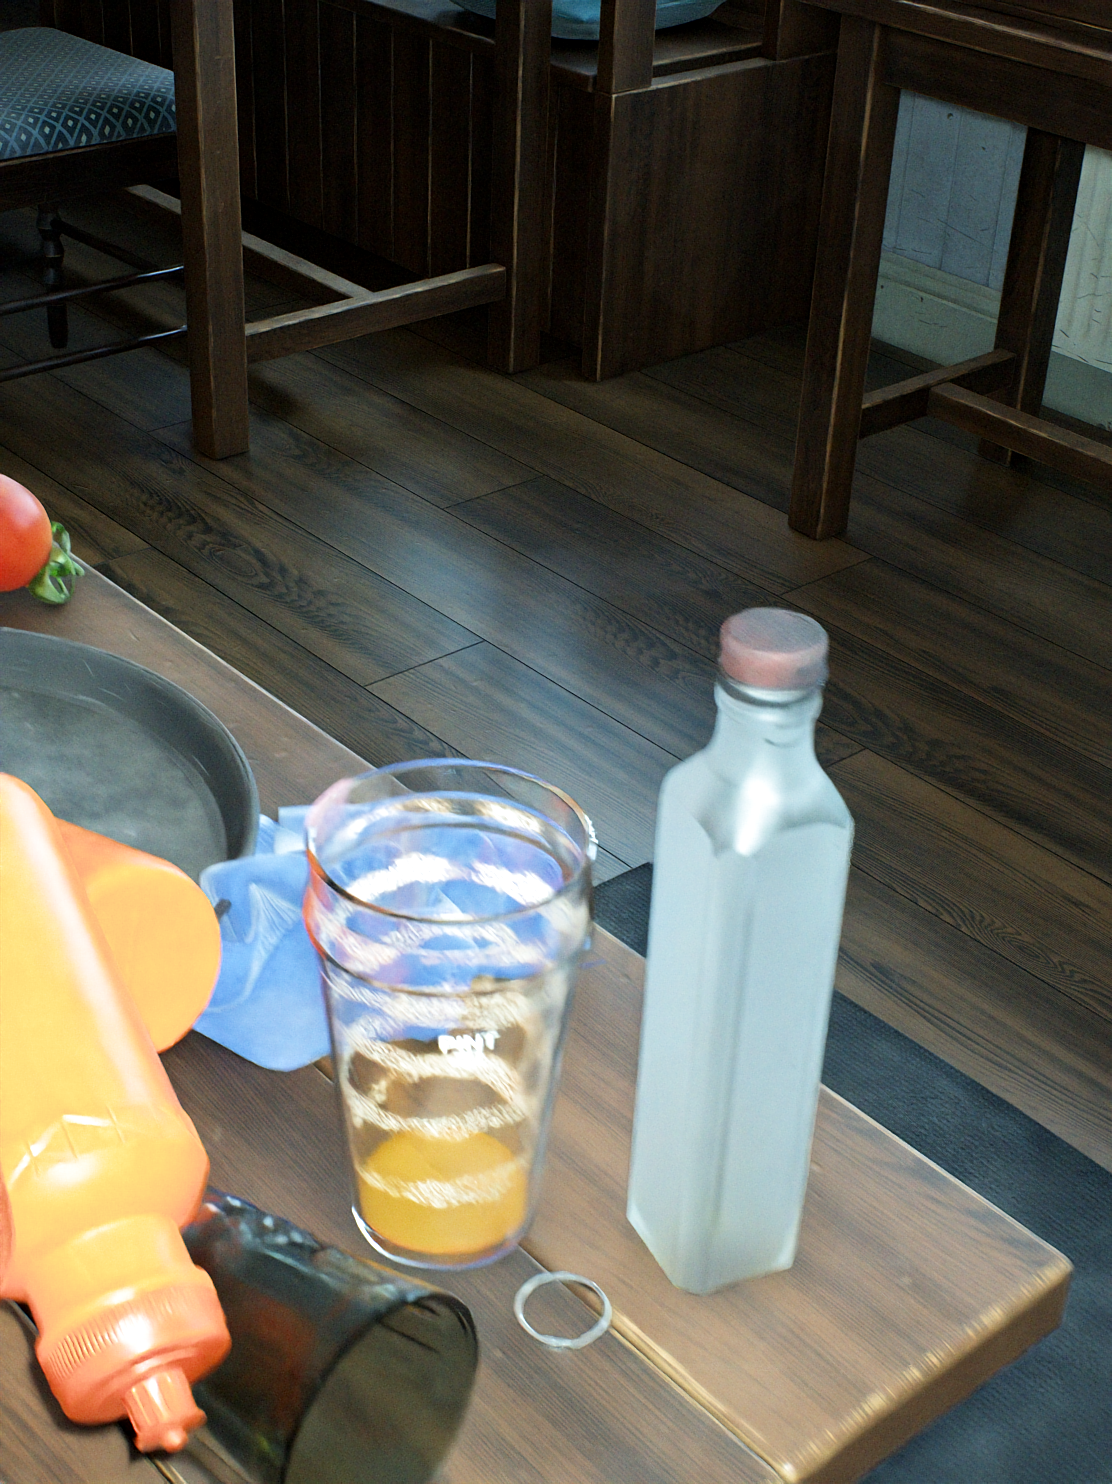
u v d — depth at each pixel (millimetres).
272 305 3531
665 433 3144
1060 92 2364
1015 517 2944
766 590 2733
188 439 3062
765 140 3318
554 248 3305
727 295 3411
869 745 2419
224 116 2773
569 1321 677
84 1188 554
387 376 3290
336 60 3575
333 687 2484
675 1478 627
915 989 2043
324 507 2890
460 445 3080
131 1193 561
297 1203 717
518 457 3052
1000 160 3228
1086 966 2083
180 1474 622
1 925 590
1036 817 2305
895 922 2133
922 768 2381
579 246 3259
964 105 2469
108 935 696
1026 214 2917
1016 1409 1608
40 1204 551
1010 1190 1809
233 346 2937
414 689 2487
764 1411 649
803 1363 666
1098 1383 1633
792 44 3271
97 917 690
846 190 2620
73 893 615
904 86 2525
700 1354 667
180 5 2698
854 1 2454
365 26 3486
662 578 2749
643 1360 665
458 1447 633
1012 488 3025
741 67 3227
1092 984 2059
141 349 3346
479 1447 634
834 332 2711
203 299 2885
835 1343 673
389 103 3503
